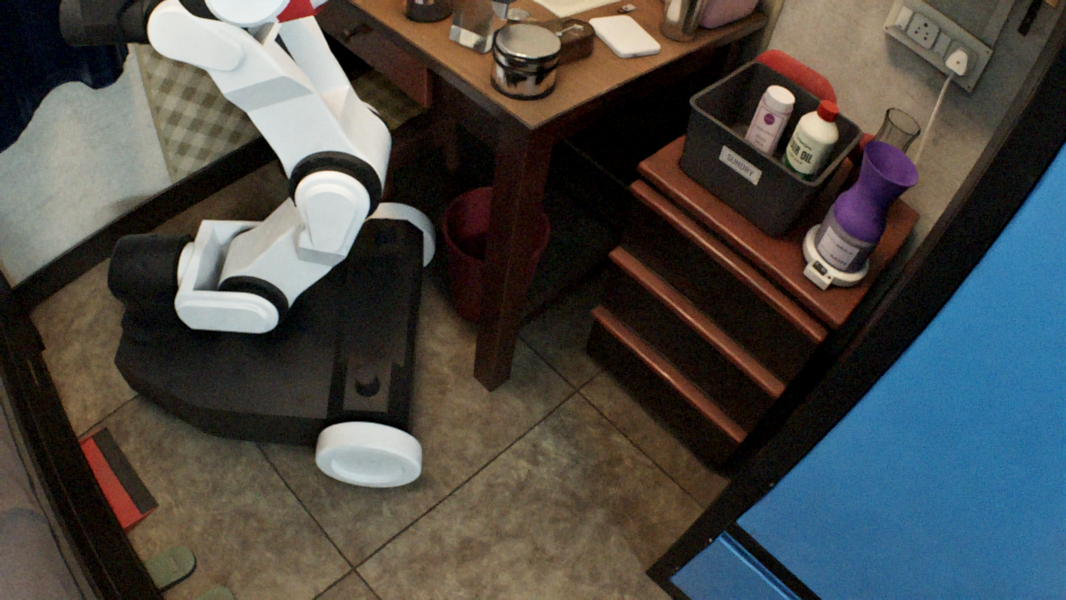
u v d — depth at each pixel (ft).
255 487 4.133
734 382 3.959
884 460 2.159
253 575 3.777
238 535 3.915
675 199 3.513
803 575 2.868
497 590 3.979
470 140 6.366
